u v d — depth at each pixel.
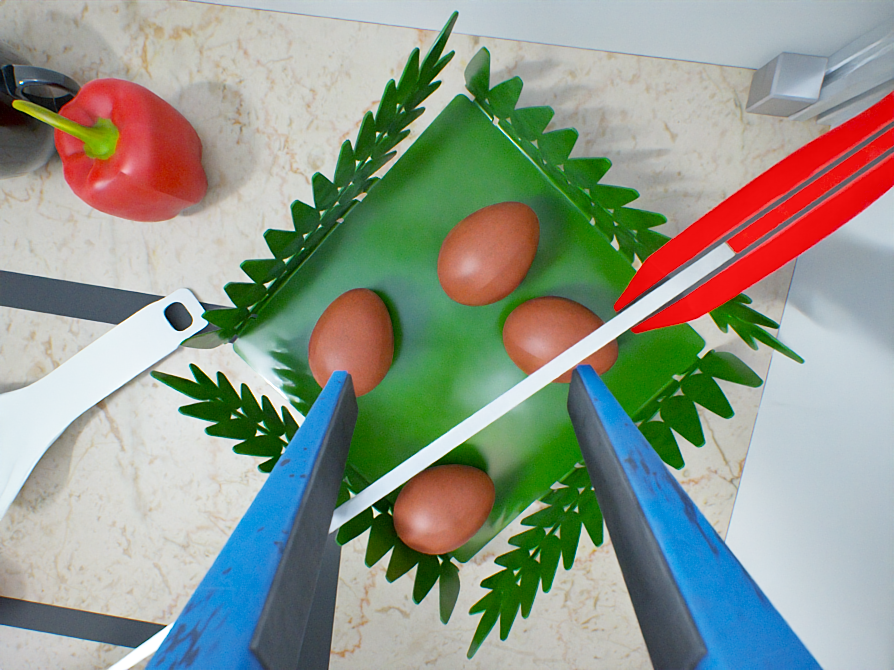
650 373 0.326
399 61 0.307
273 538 0.072
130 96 0.256
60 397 0.338
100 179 0.260
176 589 0.375
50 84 0.271
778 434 0.304
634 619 0.355
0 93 0.265
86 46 0.317
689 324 0.321
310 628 0.372
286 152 0.320
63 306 0.345
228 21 0.310
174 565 0.372
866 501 0.236
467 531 0.297
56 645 0.389
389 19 0.297
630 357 0.325
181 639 0.059
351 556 0.362
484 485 0.307
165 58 0.315
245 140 0.320
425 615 0.365
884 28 0.234
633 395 0.329
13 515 0.374
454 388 0.336
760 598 0.060
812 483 0.271
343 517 0.099
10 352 0.353
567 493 0.320
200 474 0.359
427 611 0.365
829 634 0.246
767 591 0.293
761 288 0.315
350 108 0.313
